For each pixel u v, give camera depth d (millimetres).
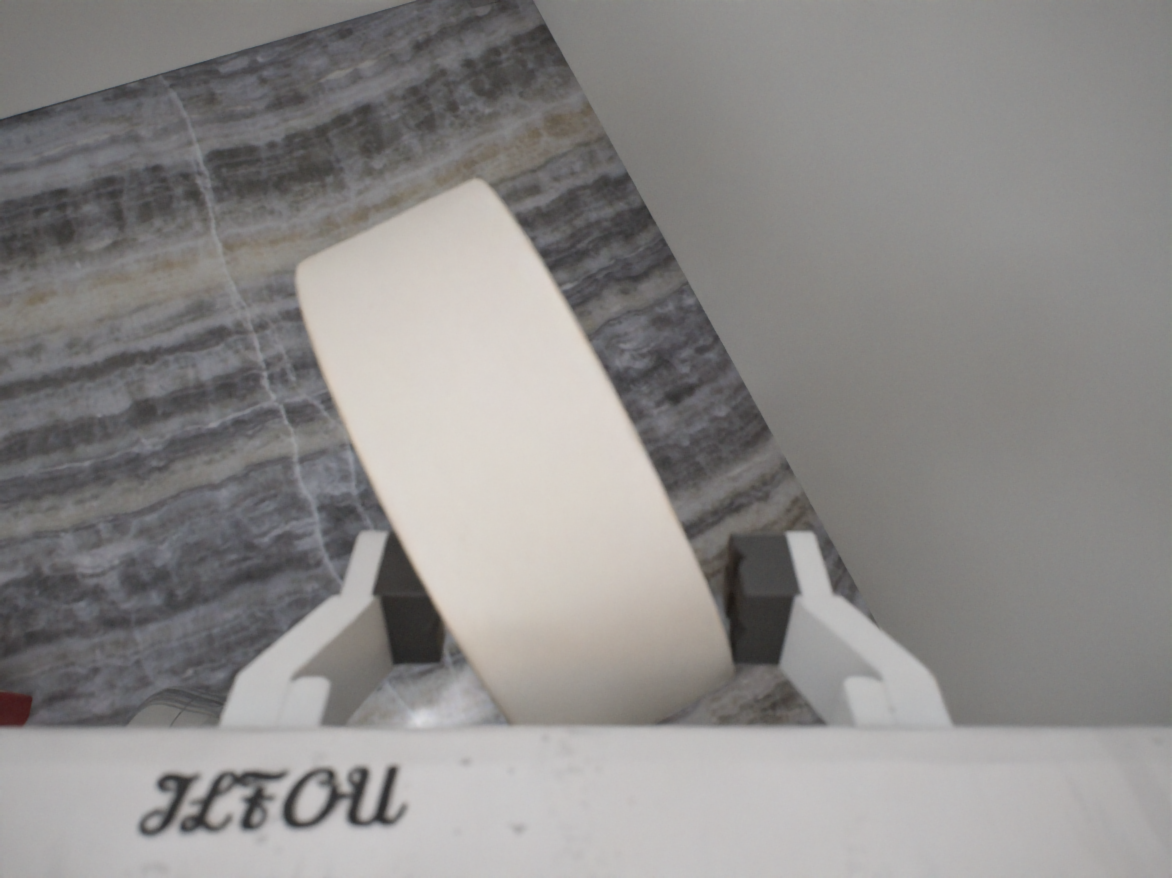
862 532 438
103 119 520
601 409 130
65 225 496
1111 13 213
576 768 108
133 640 428
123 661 424
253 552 446
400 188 522
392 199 520
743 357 488
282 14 533
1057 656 331
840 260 362
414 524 128
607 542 132
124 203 503
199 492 454
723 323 495
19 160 506
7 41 473
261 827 102
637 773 108
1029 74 241
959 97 268
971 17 252
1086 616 307
